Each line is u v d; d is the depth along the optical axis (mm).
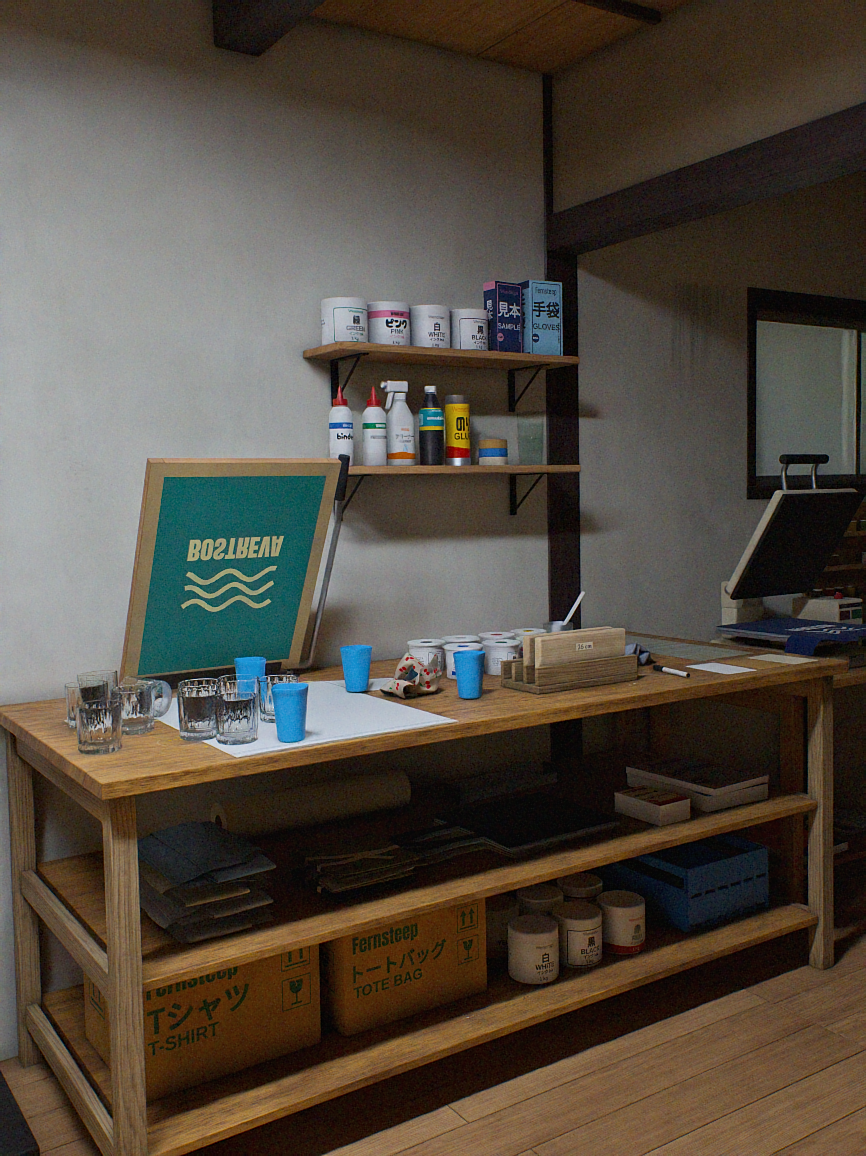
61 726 2176
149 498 2244
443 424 2863
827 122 2388
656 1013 2608
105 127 2491
